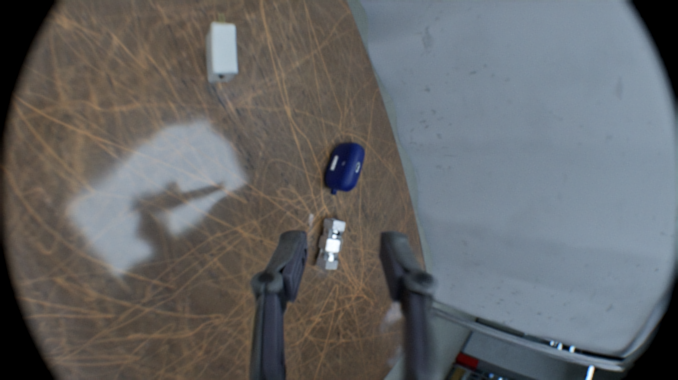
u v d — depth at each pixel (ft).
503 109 0.843
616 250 0.642
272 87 0.774
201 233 0.661
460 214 1.332
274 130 0.805
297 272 0.302
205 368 0.660
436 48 0.857
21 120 0.203
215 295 0.700
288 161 0.860
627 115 0.427
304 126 0.889
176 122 0.573
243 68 0.689
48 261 0.301
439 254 1.773
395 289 0.274
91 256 0.414
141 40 0.444
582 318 0.941
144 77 0.480
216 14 0.582
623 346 0.629
